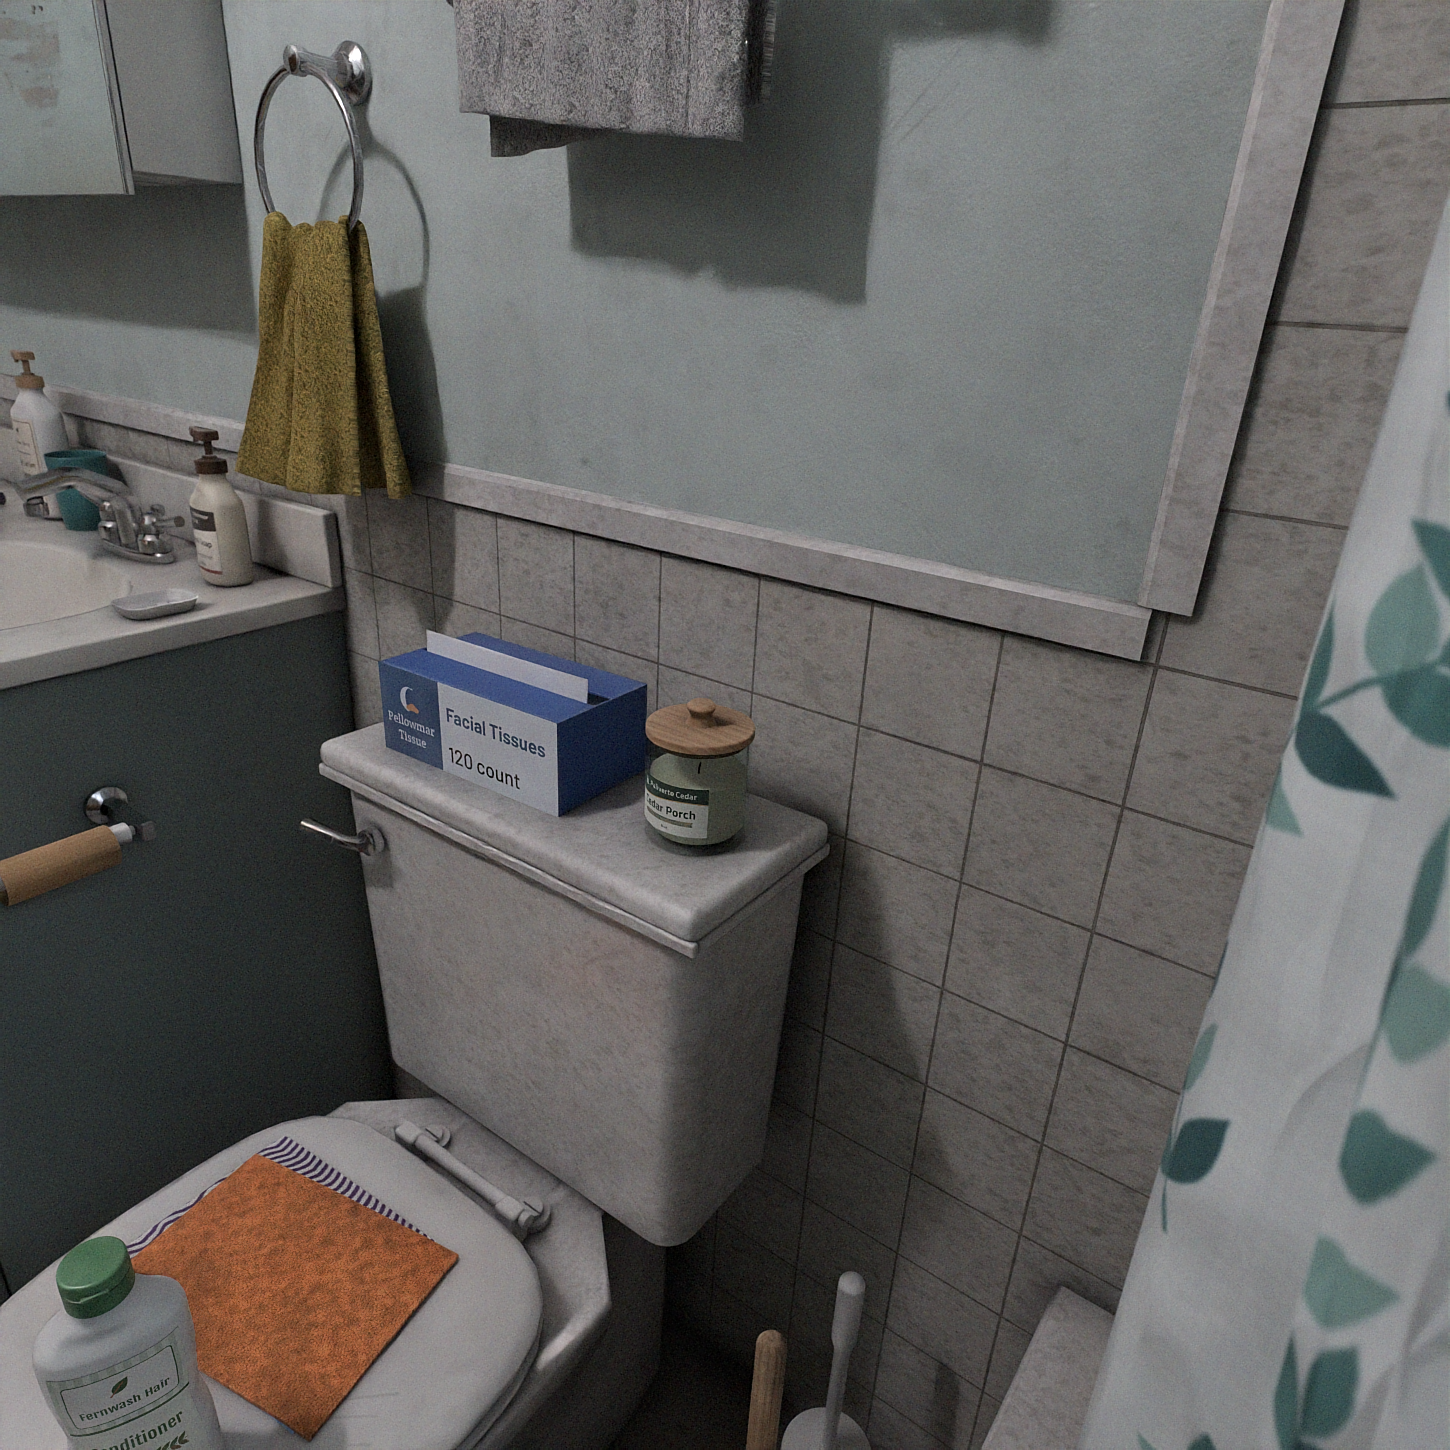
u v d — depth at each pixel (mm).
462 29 733
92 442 1474
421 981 980
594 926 784
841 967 917
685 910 710
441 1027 986
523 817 819
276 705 1181
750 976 827
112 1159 1169
